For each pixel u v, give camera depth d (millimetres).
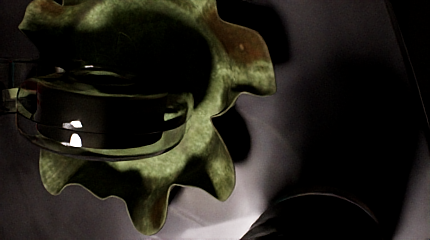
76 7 227
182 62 221
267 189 221
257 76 190
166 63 224
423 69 863
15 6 249
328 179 211
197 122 225
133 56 229
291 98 209
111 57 233
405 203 201
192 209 237
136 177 242
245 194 226
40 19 221
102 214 258
